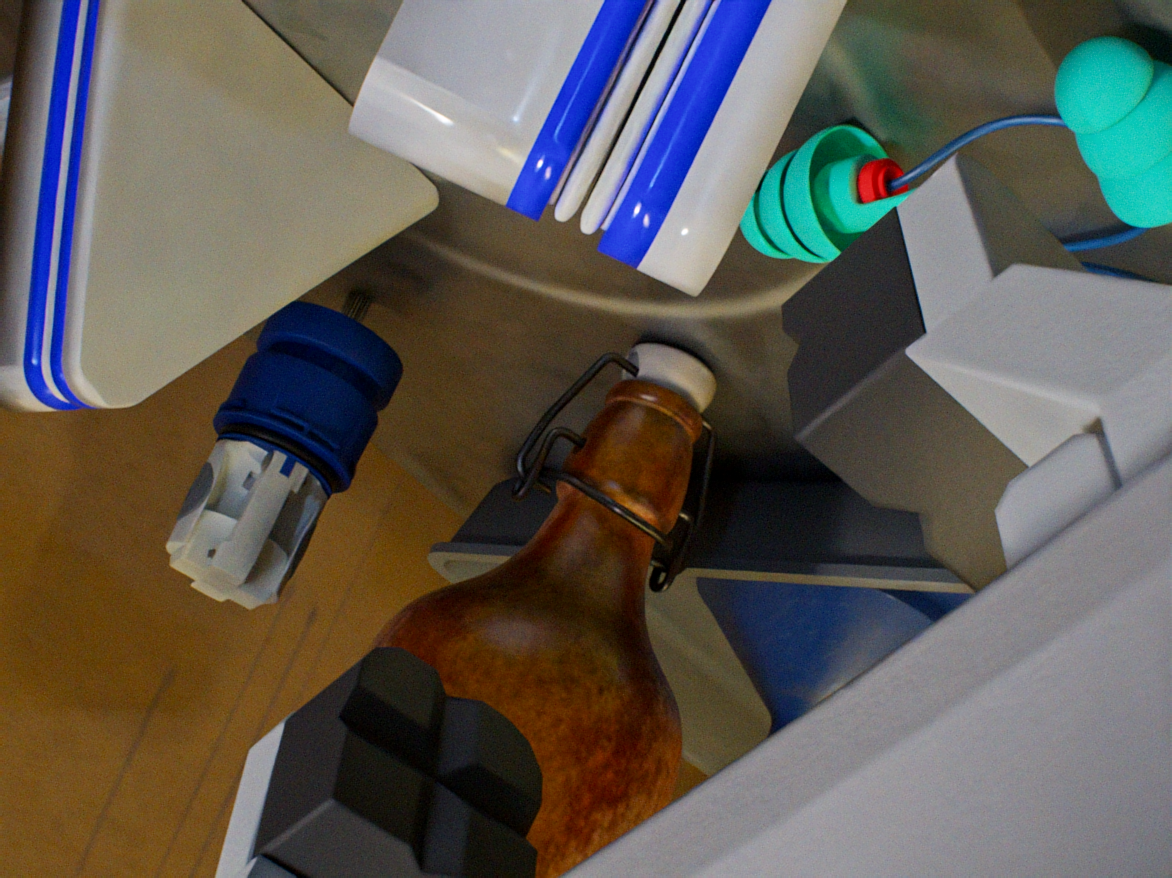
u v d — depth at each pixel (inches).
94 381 14.48
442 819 4.55
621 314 18.45
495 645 15.85
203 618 23.23
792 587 21.58
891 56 12.93
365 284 20.21
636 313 18.30
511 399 21.57
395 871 4.39
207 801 23.26
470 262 18.70
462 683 15.66
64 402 15.28
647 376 18.44
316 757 4.48
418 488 26.30
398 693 4.69
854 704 2.19
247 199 15.70
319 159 16.32
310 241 16.25
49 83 15.38
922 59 12.82
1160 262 13.85
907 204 3.75
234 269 15.59
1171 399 2.49
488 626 16.01
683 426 18.29
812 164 14.03
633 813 15.95
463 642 15.93
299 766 4.53
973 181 3.63
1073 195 13.55
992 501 3.58
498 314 19.58
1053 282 3.03
